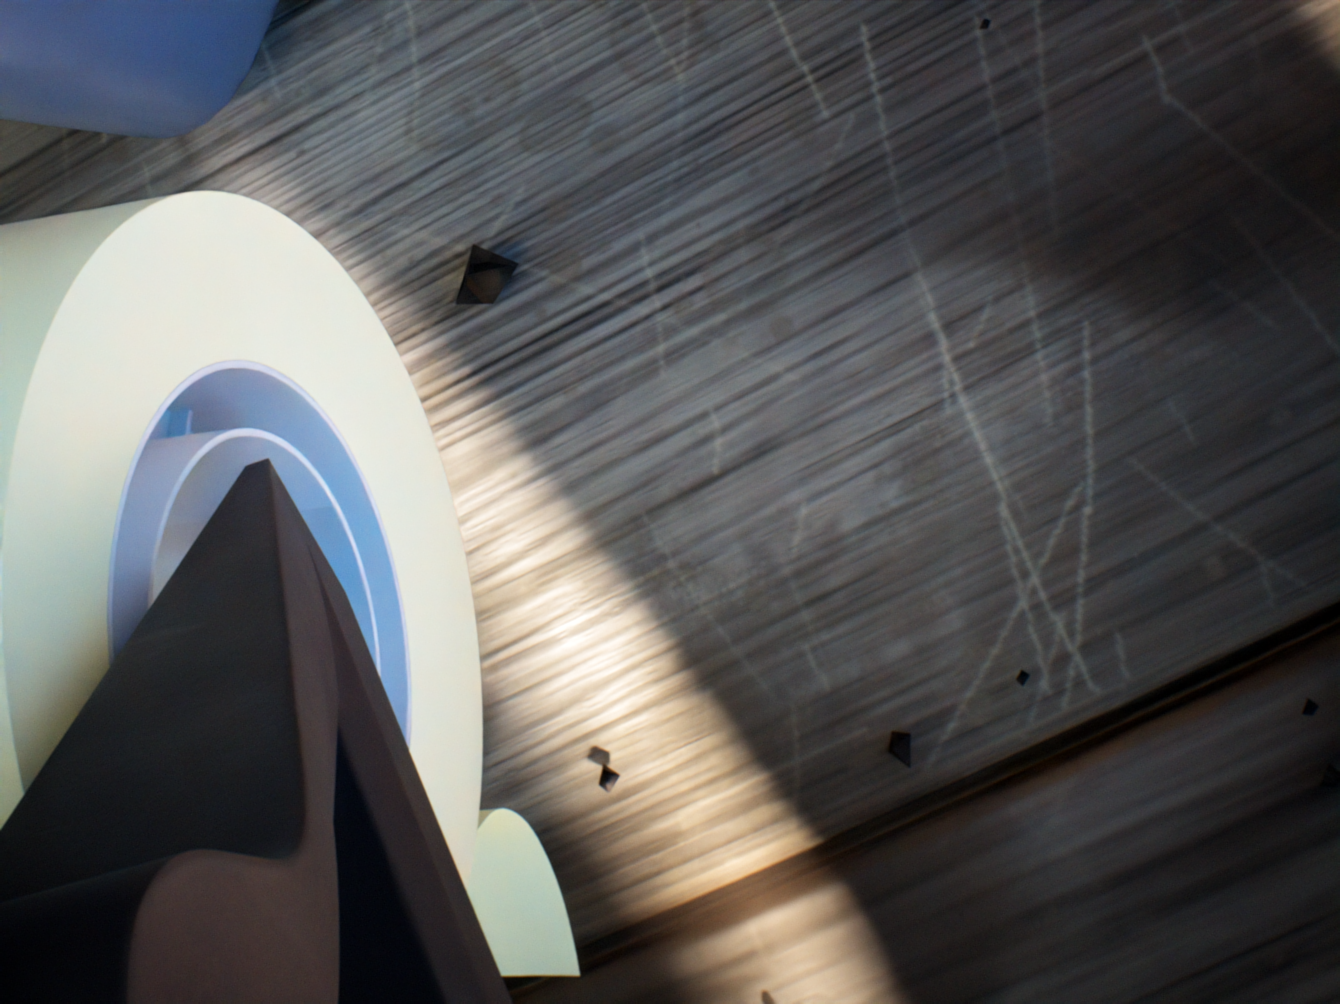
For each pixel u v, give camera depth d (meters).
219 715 0.143
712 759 0.305
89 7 0.297
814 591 0.304
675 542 0.310
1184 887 0.284
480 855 0.213
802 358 0.308
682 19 0.319
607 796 0.309
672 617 0.309
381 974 0.153
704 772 0.305
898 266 0.305
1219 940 0.282
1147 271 0.294
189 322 0.180
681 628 0.308
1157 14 0.299
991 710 0.295
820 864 0.297
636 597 0.311
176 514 0.196
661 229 0.316
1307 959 0.278
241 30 0.324
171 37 0.313
